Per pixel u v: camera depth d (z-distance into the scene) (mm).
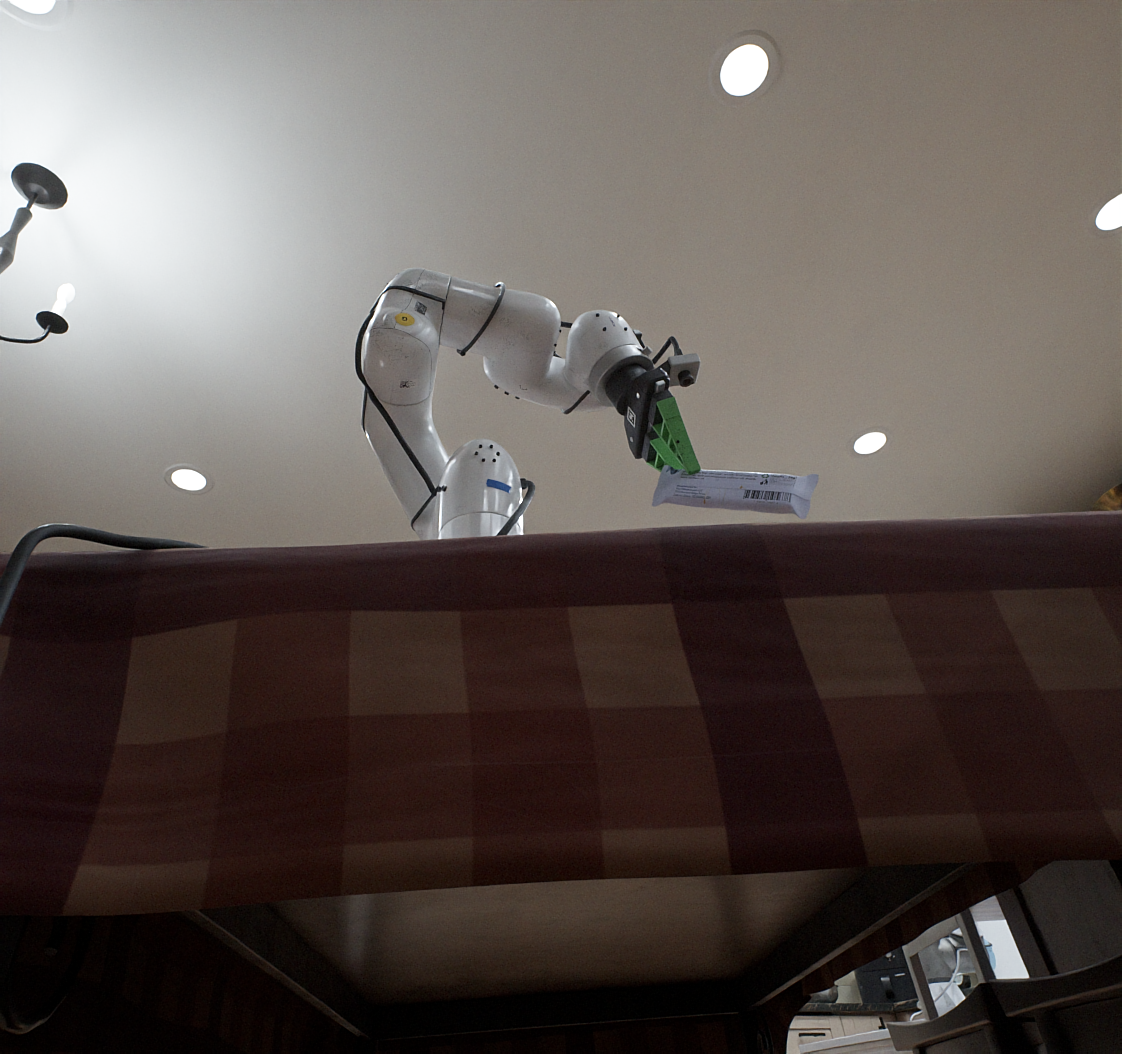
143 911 320
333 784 343
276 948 914
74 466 3129
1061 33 2135
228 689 374
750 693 373
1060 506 3763
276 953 914
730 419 3154
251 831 337
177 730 369
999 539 432
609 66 2101
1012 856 334
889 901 897
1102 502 912
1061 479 3602
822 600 402
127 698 378
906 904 863
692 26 2041
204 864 332
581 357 938
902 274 2674
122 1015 865
